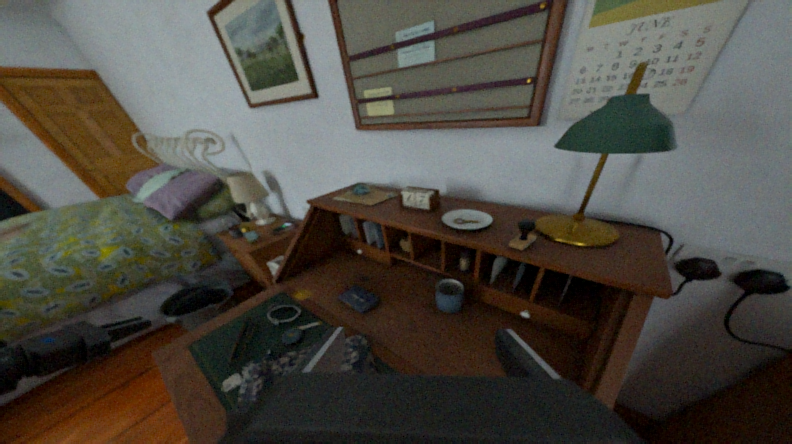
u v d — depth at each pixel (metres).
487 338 0.533
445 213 0.607
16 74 2.191
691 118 0.384
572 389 0.073
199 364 0.530
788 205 0.376
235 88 1.121
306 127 0.973
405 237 0.759
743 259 0.433
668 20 0.342
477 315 0.592
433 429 0.061
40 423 1.024
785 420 0.419
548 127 0.500
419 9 0.506
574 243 0.430
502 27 0.445
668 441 0.667
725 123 0.367
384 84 0.649
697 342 0.564
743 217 0.411
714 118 0.371
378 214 0.635
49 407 1.082
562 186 0.547
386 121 0.713
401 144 0.744
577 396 0.070
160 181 1.756
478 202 0.656
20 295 1.019
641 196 0.475
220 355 0.547
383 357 0.511
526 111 0.496
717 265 0.453
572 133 0.303
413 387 0.075
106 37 1.754
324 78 0.777
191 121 1.697
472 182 0.674
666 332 0.593
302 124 0.978
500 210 0.597
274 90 0.951
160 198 1.452
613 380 0.331
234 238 1.356
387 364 0.496
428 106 0.612
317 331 0.586
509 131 0.547
